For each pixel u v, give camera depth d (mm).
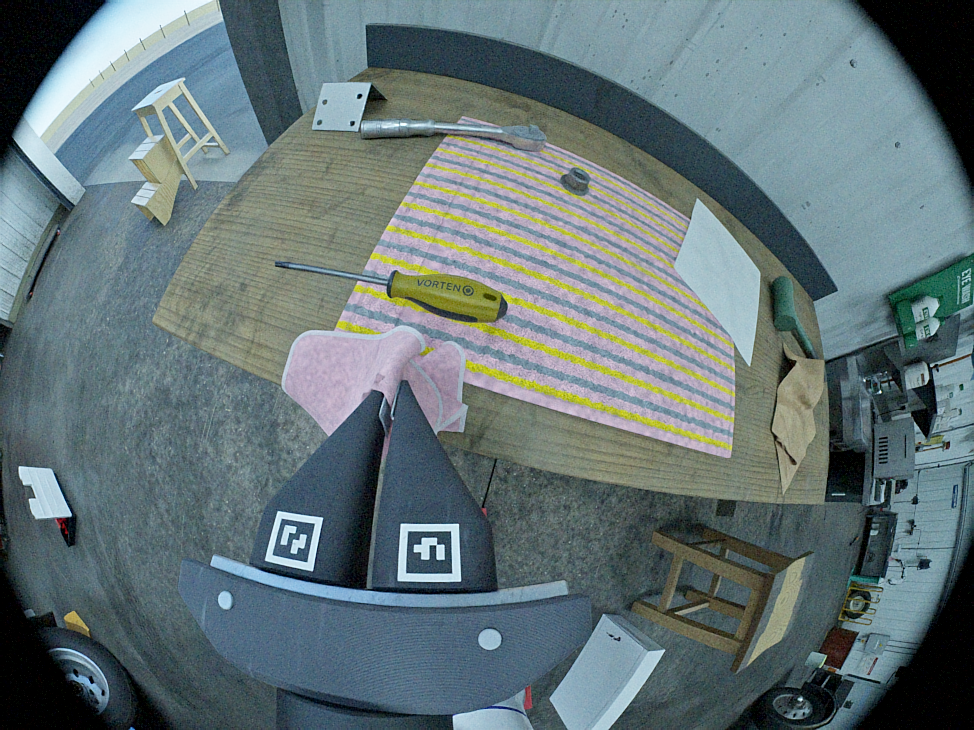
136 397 778
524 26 282
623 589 1024
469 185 299
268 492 873
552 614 55
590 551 1048
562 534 1048
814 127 180
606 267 306
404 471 96
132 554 555
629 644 736
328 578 63
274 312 229
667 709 807
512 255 284
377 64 349
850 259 340
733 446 294
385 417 128
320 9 232
